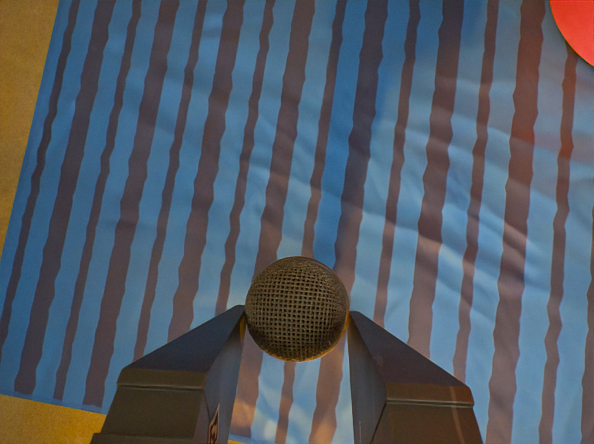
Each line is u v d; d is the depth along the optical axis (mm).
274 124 383
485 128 359
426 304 345
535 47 363
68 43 422
